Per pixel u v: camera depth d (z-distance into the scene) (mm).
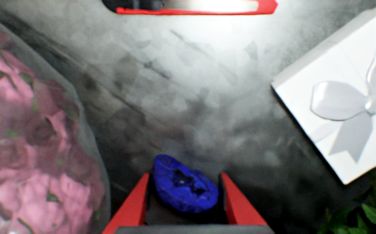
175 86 271
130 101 277
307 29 252
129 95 275
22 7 260
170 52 263
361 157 237
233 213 216
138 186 250
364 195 277
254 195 295
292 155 282
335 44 219
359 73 221
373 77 213
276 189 292
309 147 279
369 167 239
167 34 259
